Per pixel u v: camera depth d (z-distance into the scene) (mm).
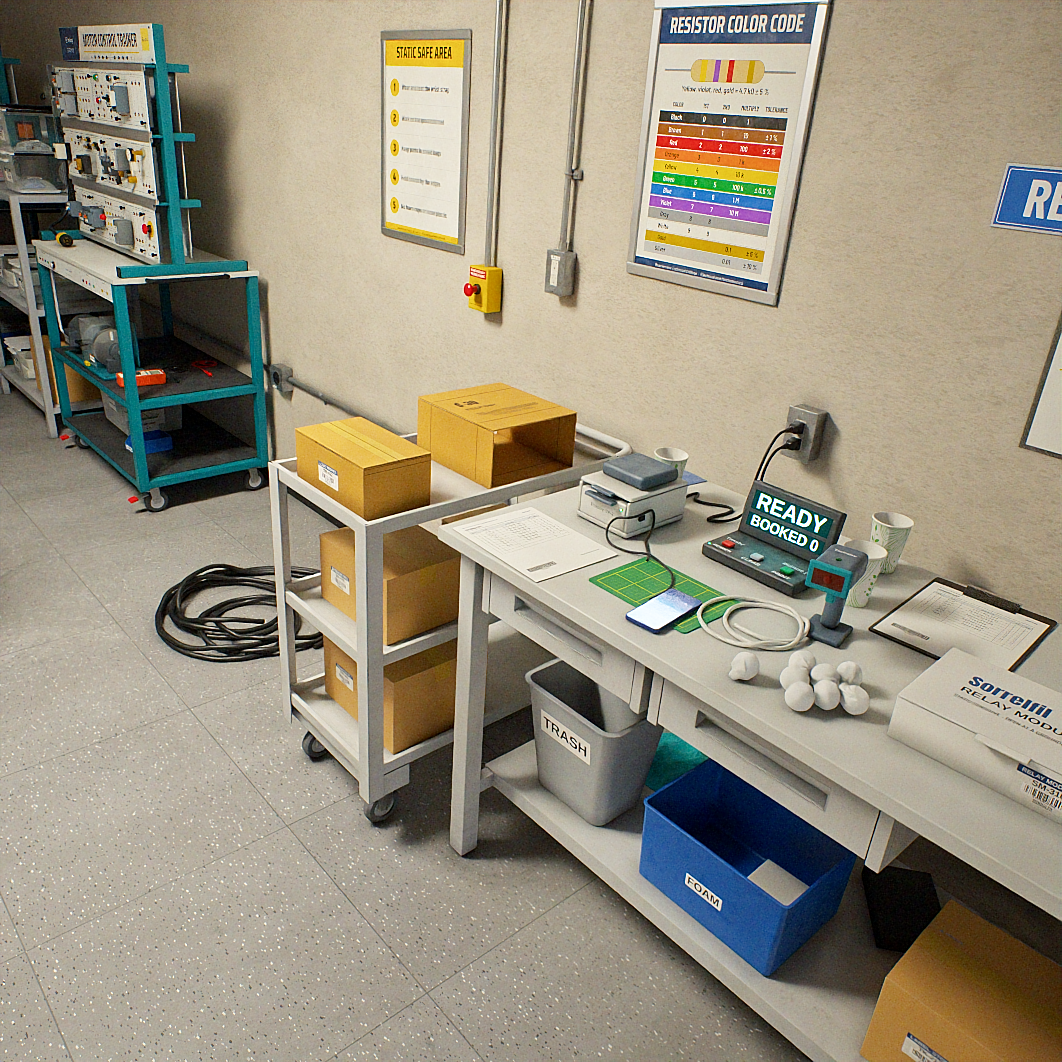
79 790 2369
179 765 2482
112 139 3621
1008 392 1715
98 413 4545
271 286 3865
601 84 2271
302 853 2224
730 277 2113
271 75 3453
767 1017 1691
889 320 1857
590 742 1954
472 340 2911
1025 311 1659
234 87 3693
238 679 2861
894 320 1849
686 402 2309
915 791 1220
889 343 1868
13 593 3244
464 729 2079
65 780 2400
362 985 1904
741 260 2080
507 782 2184
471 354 2933
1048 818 1188
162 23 4050
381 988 1900
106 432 4308
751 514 1865
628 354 2419
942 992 1494
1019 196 1618
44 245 4004
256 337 3897
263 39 3435
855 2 1756
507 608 1838
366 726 2114
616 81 2234
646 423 2430
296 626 3127
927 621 1645
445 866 2216
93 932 1978
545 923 2080
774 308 2052
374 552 1929
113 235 3873
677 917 1847
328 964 1944
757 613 1638
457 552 2224
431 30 2688
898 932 1800
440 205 2860
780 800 1408
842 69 1806
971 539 1837
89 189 3953
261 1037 1784
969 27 1617
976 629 1630
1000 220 1651
